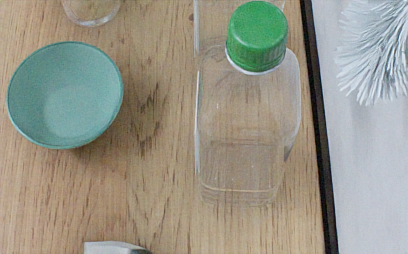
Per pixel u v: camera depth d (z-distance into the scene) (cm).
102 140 52.2
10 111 48.3
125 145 52.0
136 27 56.5
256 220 49.5
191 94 53.9
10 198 50.2
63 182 50.7
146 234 49.0
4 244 48.6
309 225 49.3
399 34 23.3
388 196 35.3
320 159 61.2
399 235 33.2
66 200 50.1
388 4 21.8
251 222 49.4
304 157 51.6
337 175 48.4
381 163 36.6
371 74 24.8
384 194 36.0
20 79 50.2
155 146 52.0
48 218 49.5
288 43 55.9
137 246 46.3
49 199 50.1
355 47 23.8
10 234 49.0
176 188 50.5
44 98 52.1
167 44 55.8
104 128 47.7
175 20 56.8
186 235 49.0
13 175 50.9
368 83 26.8
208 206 50.0
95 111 51.8
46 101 52.2
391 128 34.6
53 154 51.7
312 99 63.7
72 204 50.0
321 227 49.3
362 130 40.8
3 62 55.2
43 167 51.2
